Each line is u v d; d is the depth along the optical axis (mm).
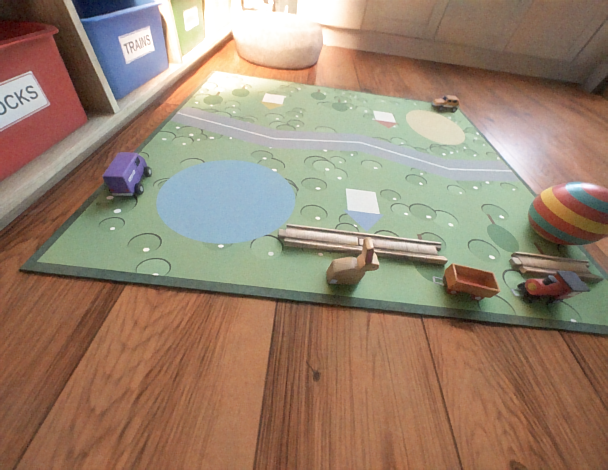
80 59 451
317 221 457
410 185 566
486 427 278
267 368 293
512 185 614
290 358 303
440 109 888
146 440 240
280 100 802
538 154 759
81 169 486
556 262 439
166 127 615
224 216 439
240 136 626
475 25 1278
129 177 423
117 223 403
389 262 412
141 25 586
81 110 470
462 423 278
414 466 249
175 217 425
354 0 1229
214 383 277
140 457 232
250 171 534
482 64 1419
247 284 357
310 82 959
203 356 294
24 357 274
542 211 455
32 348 280
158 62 676
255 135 637
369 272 394
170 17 682
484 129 841
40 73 386
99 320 307
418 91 1031
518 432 278
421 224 483
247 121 683
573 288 356
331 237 419
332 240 415
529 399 302
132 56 576
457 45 1353
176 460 234
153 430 246
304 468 240
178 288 346
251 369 290
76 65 459
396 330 341
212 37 1006
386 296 369
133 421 248
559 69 1413
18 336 286
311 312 345
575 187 430
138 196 448
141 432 244
